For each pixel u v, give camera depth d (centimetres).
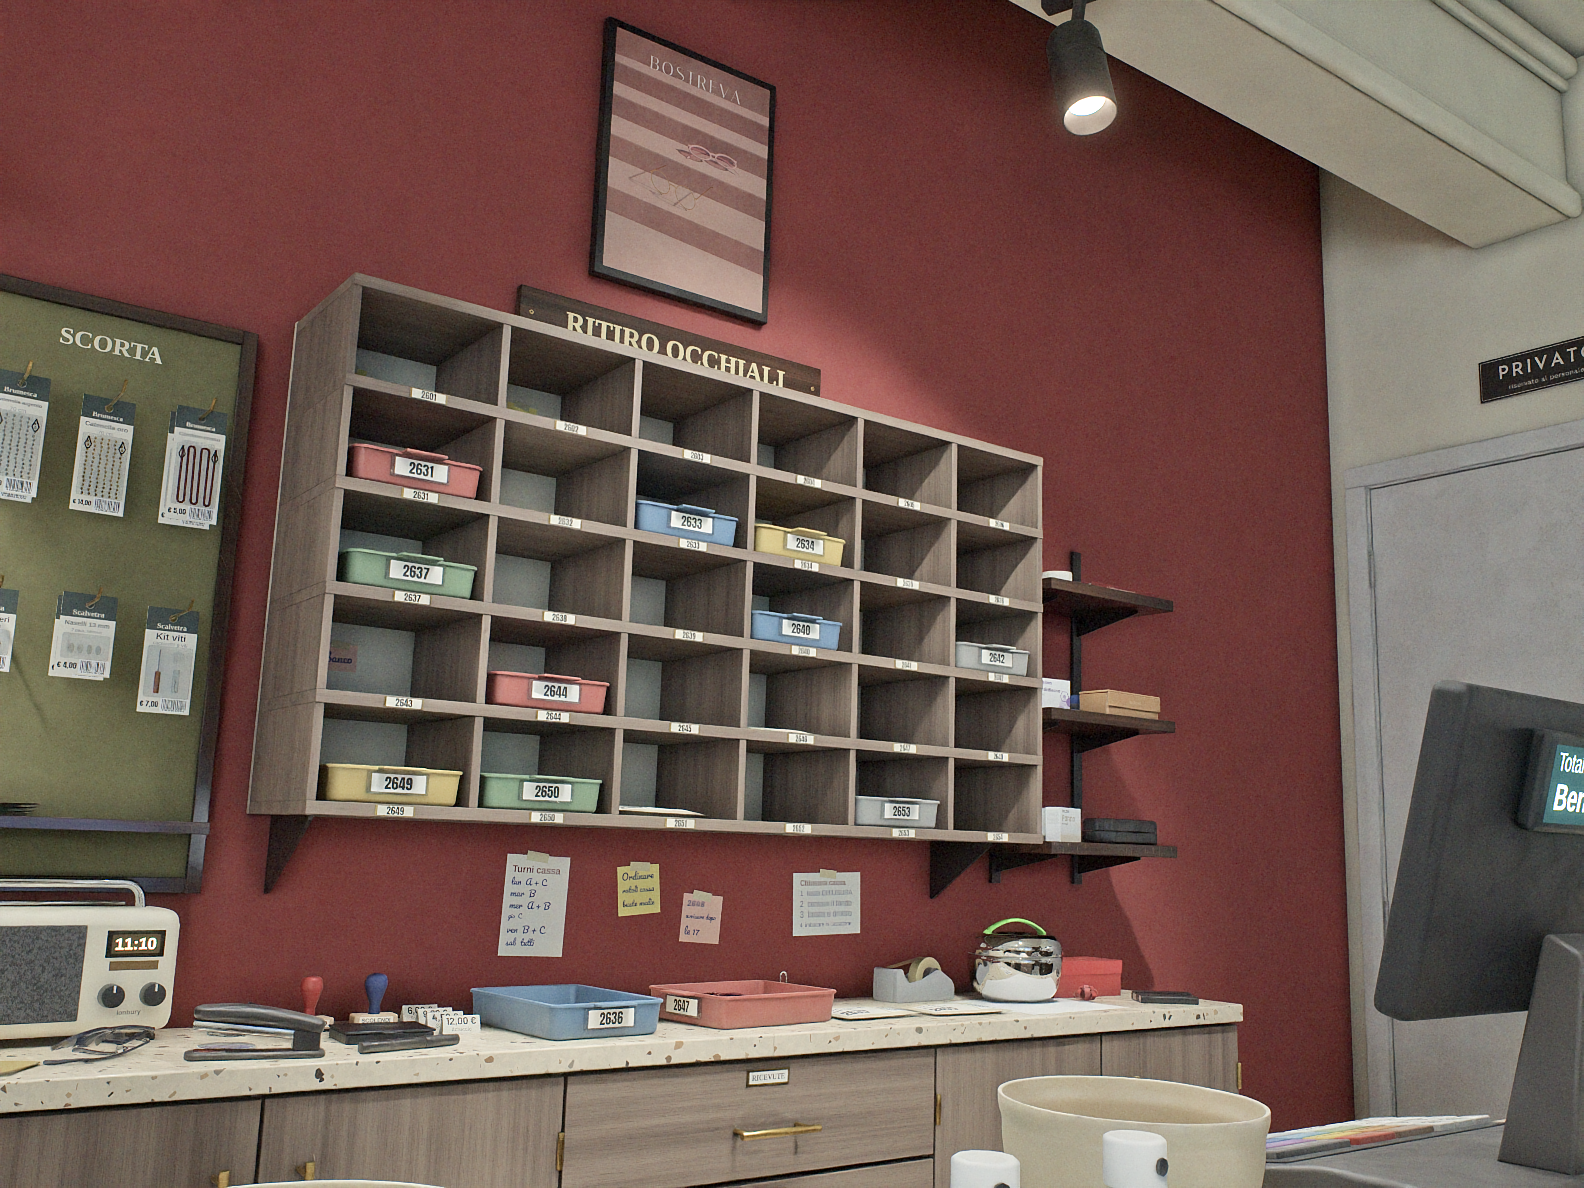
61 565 176.8
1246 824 317.8
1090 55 229.6
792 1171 193.3
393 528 198.6
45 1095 140.1
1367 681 339.4
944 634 237.3
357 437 202.2
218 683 185.6
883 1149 203.1
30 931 159.7
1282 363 349.6
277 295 199.9
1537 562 311.8
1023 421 290.1
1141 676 302.4
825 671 227.9
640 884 222.9
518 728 201.9
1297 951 323.3
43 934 160.6
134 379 184.8
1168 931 297.4
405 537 204.3
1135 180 323.0
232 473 190.1
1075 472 297.8
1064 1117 79.6
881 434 238.7
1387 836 331.6
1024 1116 81.9
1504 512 319.2
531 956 210.5
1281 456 344.2
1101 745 280.8
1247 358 340.8
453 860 205.1
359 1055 162.2
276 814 185.0
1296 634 338.7
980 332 285.7
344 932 194.4
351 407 188.1
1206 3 240.7
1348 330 357.7
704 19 252.8
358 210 208.8
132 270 188.4
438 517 190.9
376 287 182.4
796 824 211.8
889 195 275.1
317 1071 156.1
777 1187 191.6
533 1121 171.8
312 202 204.7
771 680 239.7
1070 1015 227.8
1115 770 293.7
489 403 193.4
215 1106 150.5
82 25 188.5
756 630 213.2
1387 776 333.6
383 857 198.9
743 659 210.1
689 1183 183.6
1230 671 321.3
